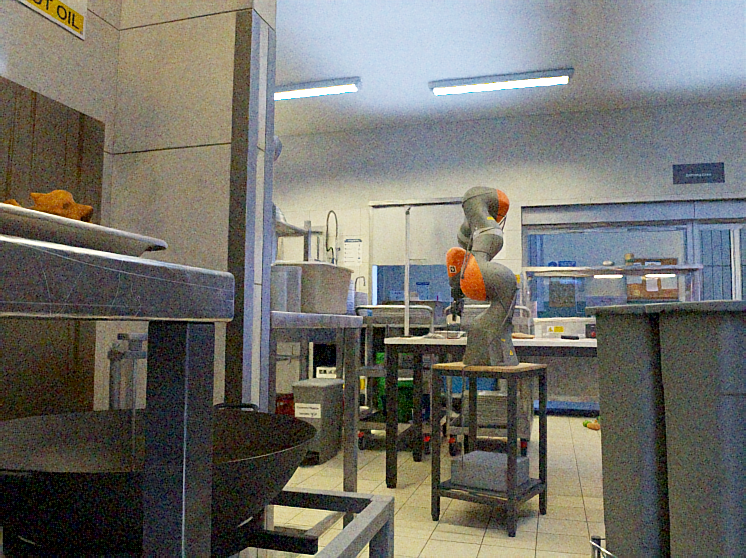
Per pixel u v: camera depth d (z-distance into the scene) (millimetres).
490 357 2517
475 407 2870
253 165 1316
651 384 1520
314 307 1783
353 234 6731
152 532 447
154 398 455
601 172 6035
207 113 1330
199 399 462
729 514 1241
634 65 5024
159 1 1390
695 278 5876
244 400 1266
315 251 6846
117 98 1403
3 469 653
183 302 424
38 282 302
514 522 2353
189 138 1339
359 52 4874
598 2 4046
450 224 6408
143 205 1361
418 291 9590
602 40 4594
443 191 6478
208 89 1334
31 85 1171
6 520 705
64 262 319
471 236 2857
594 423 4831
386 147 6694
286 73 5297
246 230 1284
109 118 1387
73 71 1278
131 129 1385
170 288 410
